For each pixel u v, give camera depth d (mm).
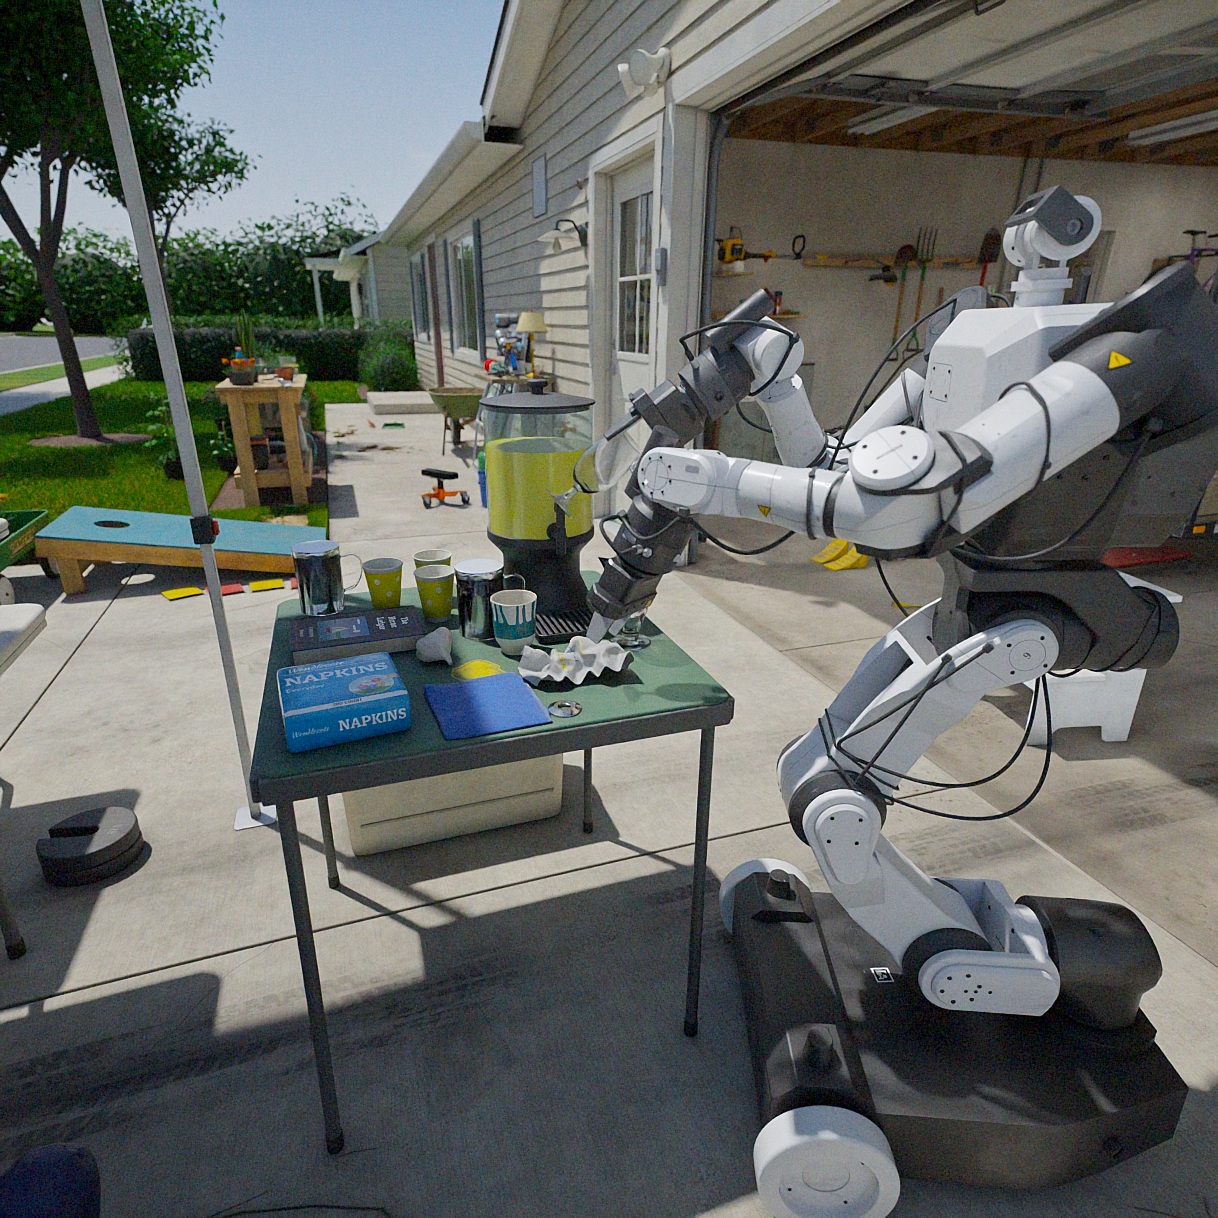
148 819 2056
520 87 5349
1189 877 1879
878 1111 1140
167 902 1769
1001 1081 1189
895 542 792
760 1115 1229
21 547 3573
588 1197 1188
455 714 1111
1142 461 896
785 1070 1161
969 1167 1165
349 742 1049
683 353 3785
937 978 1207
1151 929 1718
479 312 8018
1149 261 7937
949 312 1153
